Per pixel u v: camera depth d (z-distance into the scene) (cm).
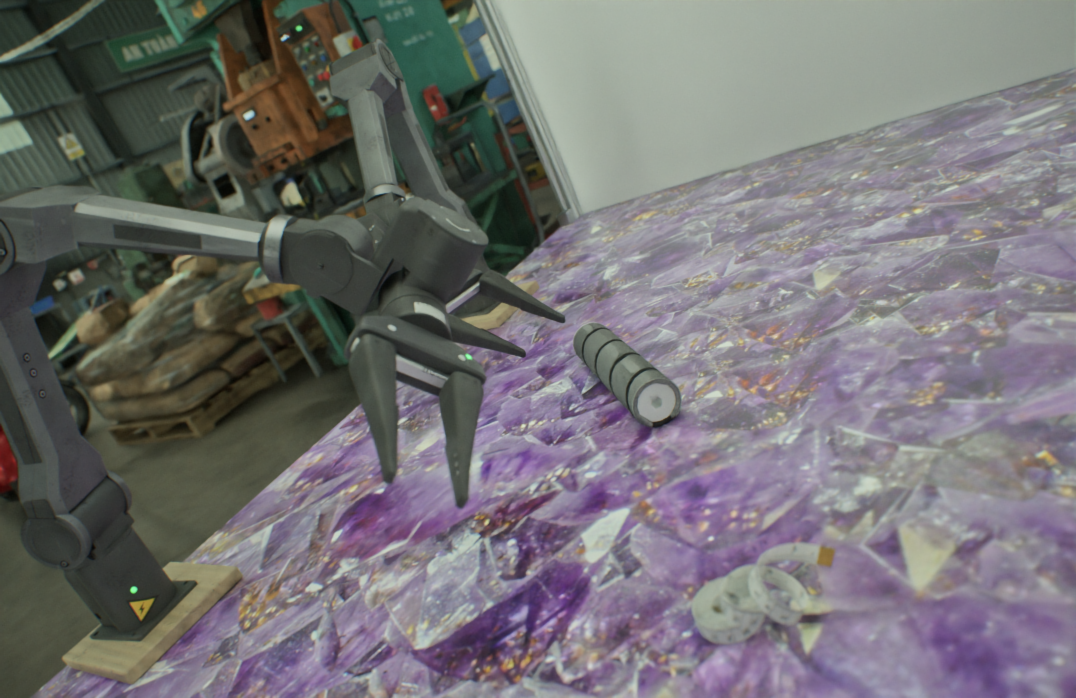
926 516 47.3
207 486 350.2
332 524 81.4
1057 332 58.0
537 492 69.2
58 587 316.2
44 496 68.3
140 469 423.7
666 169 151.3
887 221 91.0
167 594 76.6
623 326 96.5
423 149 116.9
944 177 95.8
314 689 57.6
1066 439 47.9
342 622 64.1
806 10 125.5
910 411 57.1
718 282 96.3
